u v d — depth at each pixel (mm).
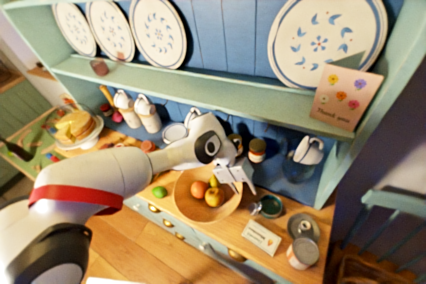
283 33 528
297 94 586
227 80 683
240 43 627
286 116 533
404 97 524
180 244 1567
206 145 534
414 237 901
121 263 1540
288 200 784
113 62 941
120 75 849
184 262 1478
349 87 405
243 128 919
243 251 689
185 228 1046
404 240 801
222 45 663
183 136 1040
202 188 796
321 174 812
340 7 442
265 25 553
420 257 791
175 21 664
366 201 760
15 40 1699
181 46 713
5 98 1958
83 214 312
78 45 1038
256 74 680
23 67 1855
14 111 2046
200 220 721
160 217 1232
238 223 755
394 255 1087
